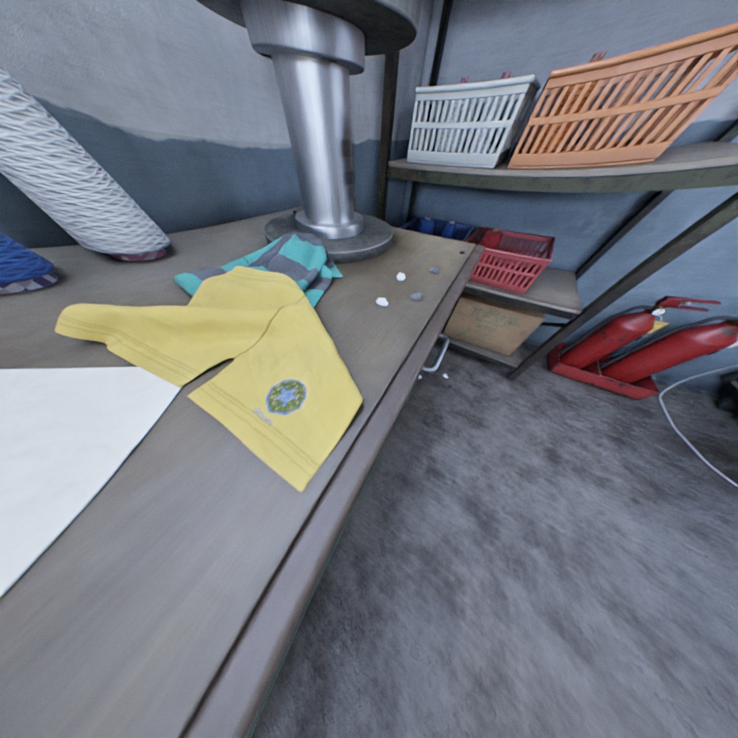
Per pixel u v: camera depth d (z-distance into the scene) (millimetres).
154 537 121
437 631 604
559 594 669
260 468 143
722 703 614
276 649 99
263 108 484
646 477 903
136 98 357
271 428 160
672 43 533
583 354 1161
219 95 424
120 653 101
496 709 555
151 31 357
